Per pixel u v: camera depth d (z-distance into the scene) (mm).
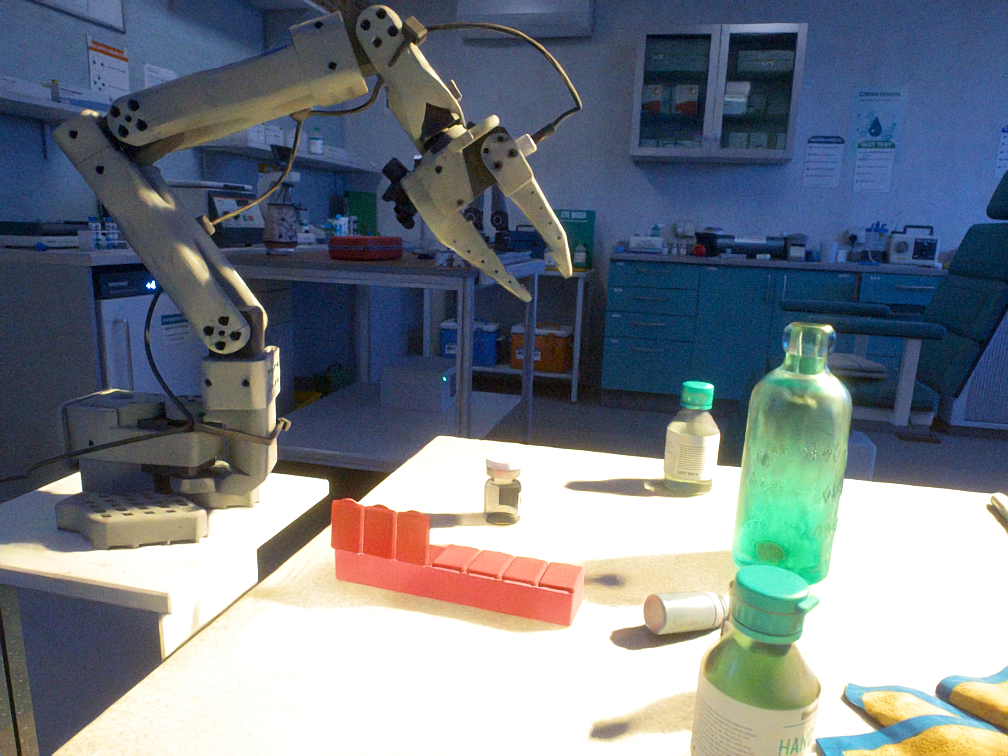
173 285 379
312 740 309
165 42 3138
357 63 370
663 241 4502
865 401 2309
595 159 4493
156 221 374
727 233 4404
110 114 359
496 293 4822
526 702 340
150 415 422
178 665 356
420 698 340
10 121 2449
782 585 264
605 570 476
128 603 356
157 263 375
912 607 442
